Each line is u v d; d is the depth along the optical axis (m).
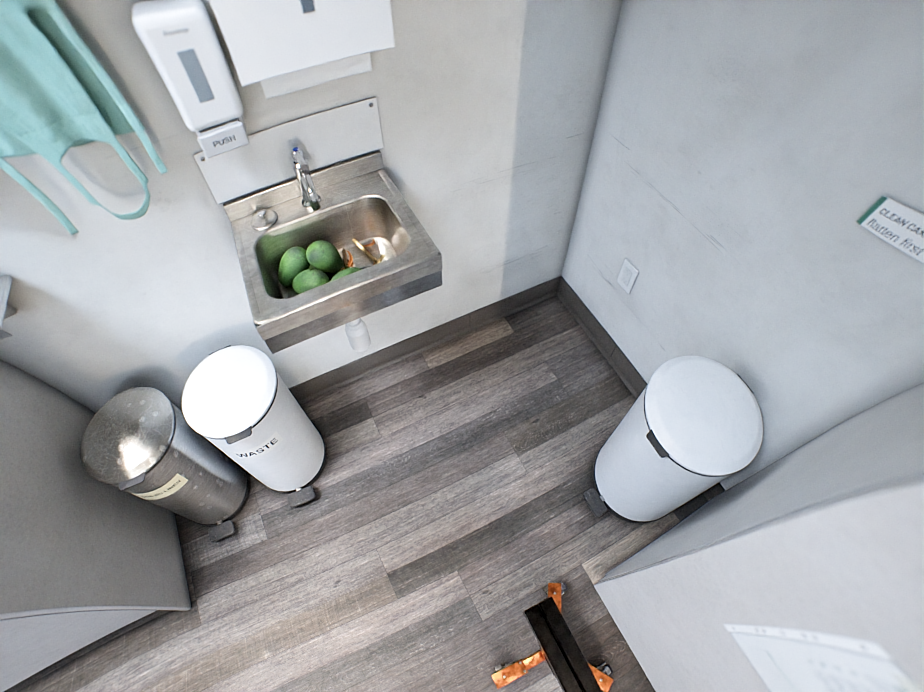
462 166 1.208
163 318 1.097
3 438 0.868
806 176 0.777
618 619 1.133
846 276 0.778
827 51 0.673
